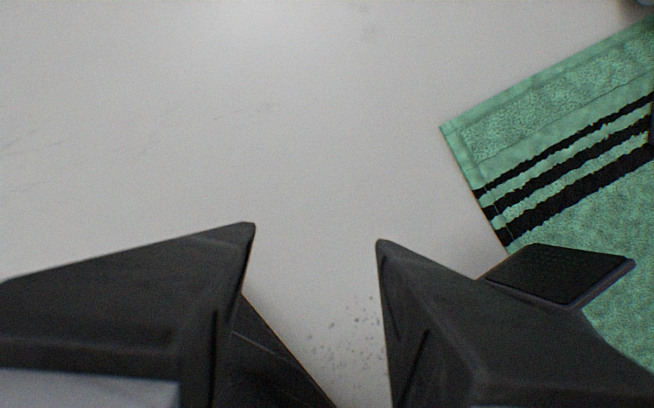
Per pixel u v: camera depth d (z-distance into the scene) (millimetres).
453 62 262
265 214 248
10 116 226
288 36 247
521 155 266
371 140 256
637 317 282
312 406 245
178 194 240
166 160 239
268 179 247
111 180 235
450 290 67
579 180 272
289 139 249
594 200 274
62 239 232
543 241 270
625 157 277
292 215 250
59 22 229
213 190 243
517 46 268
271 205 248
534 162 267
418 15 258
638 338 282
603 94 273
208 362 58
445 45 261
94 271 52
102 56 232
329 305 255
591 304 276
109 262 56
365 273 258
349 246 256
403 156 259
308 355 254
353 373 259
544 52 270
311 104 250
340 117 253
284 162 249
